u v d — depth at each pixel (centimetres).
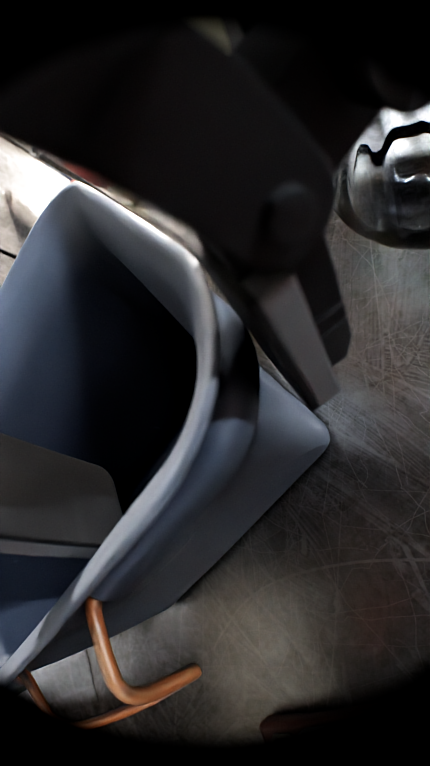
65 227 11.9
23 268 12.8
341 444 16.4
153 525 6.2
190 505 6.1
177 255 5.8
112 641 23.2
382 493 14.7
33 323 13.6
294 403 12.6
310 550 16.1
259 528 18.2
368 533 14.7
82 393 16.7
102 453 20.3
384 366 15.9
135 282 14.3
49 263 12.7
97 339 15.3
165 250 6.1
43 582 17.3
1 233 43.3
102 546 5.8
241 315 5.4
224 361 6.0
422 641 11.9
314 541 16.1
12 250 43.4
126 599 12.5
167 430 22.4
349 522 15.3
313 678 14.2
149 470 24.0
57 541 5.7
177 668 19.1
